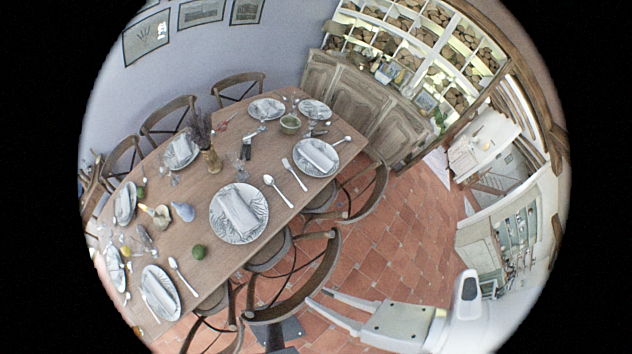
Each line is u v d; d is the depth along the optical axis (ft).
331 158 2.786
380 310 0.429
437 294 4.087
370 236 4.935
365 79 4.429
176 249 1.081
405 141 4.847
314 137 2.985
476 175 8.495
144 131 1.284
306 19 3.702
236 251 1.479
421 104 4.452
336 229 1.815
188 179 1.644
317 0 2.945
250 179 2.067
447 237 6.289
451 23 1.634
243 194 1.888
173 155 1.653
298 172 2.423
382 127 5.133
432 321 0.232
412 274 4.484
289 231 2.803
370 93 4.626
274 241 2.591
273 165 2.330
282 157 2.471
